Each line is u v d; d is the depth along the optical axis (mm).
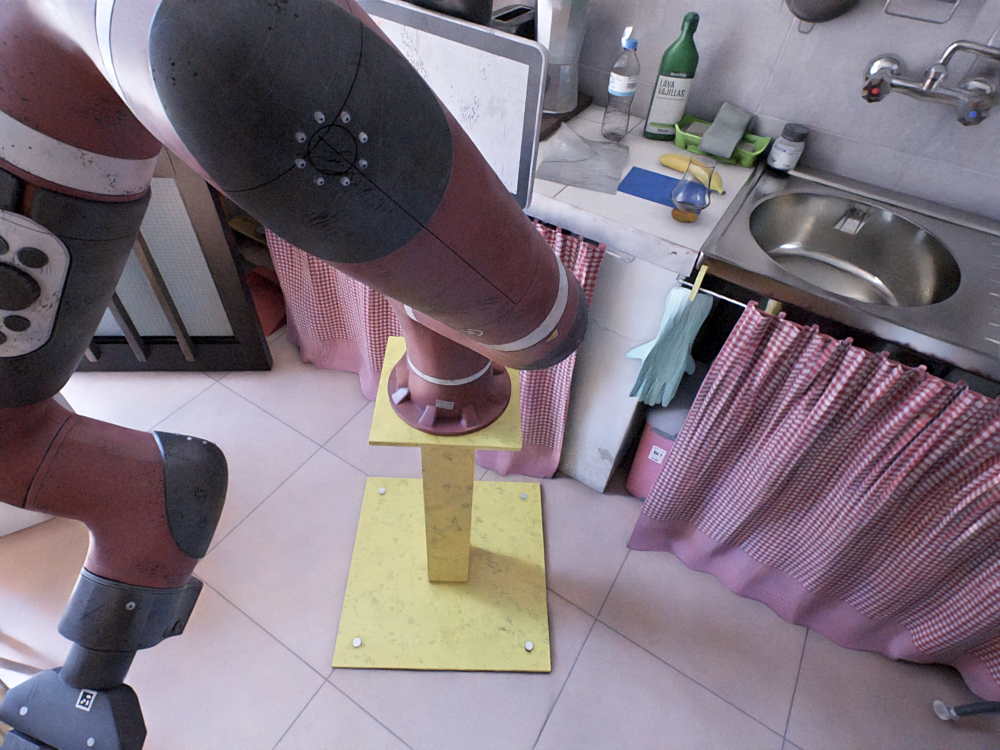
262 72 199
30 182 317
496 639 1338
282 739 1188
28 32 273
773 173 1265
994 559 1071
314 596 1391
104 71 234
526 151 559
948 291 1058
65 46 272
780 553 1357
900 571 1192
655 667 1331
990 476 957
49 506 458
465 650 1317
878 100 1053
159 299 1589
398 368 889
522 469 1667
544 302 437
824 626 1406
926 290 1134
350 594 1388
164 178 1390
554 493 1636
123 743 453
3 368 378
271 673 1270
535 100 521
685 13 1238
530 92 520
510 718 1240
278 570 1430
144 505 477
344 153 229
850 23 1104
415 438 878
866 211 1213
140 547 474
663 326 1108
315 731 1201
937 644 1243
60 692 471
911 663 1379
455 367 826
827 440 1079
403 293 333
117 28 207
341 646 1306
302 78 206
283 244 1652
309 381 1868
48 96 291
